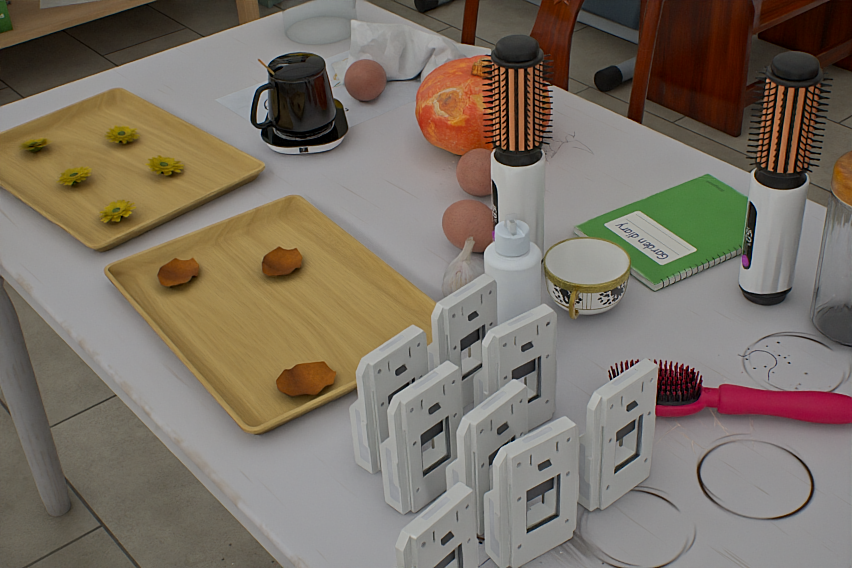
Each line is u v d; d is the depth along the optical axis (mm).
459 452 978
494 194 1295
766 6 3025
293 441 1144
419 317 1294
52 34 3819
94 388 2359
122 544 2018
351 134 1647
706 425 1137
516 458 929
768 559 1000
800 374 1191
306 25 1963
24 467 2183
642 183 1506
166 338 1253
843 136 3049
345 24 1959
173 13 3917
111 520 2065
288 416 1146
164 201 1519
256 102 1559
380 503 1073
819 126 3098
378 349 1046
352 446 1135
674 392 1119
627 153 1569
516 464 933
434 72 1587
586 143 1596
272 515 1066
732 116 3045
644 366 1008
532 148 1252
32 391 1924
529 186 1272
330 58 1853
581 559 1009
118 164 1604
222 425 1168
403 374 1067
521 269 1163
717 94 3055
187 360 1221
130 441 2228
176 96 1769
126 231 1430
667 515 1045
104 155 1626
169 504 2090
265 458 1127
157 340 1284
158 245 1401
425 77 1604
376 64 1699
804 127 1160
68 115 1712
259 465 1120
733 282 1324
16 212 1516
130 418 2281
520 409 1001
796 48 3457
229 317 1310
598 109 1675
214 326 1298
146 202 1519
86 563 1987
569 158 1566
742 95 3000
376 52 1740
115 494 2116
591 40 3597
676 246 1369
